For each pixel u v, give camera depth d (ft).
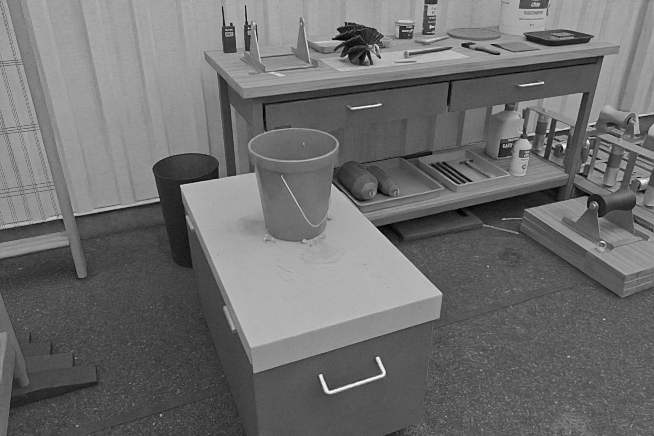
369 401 4.879
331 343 4.320
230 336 4.926
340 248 5.199
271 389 4.325
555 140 11.564
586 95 8.697
